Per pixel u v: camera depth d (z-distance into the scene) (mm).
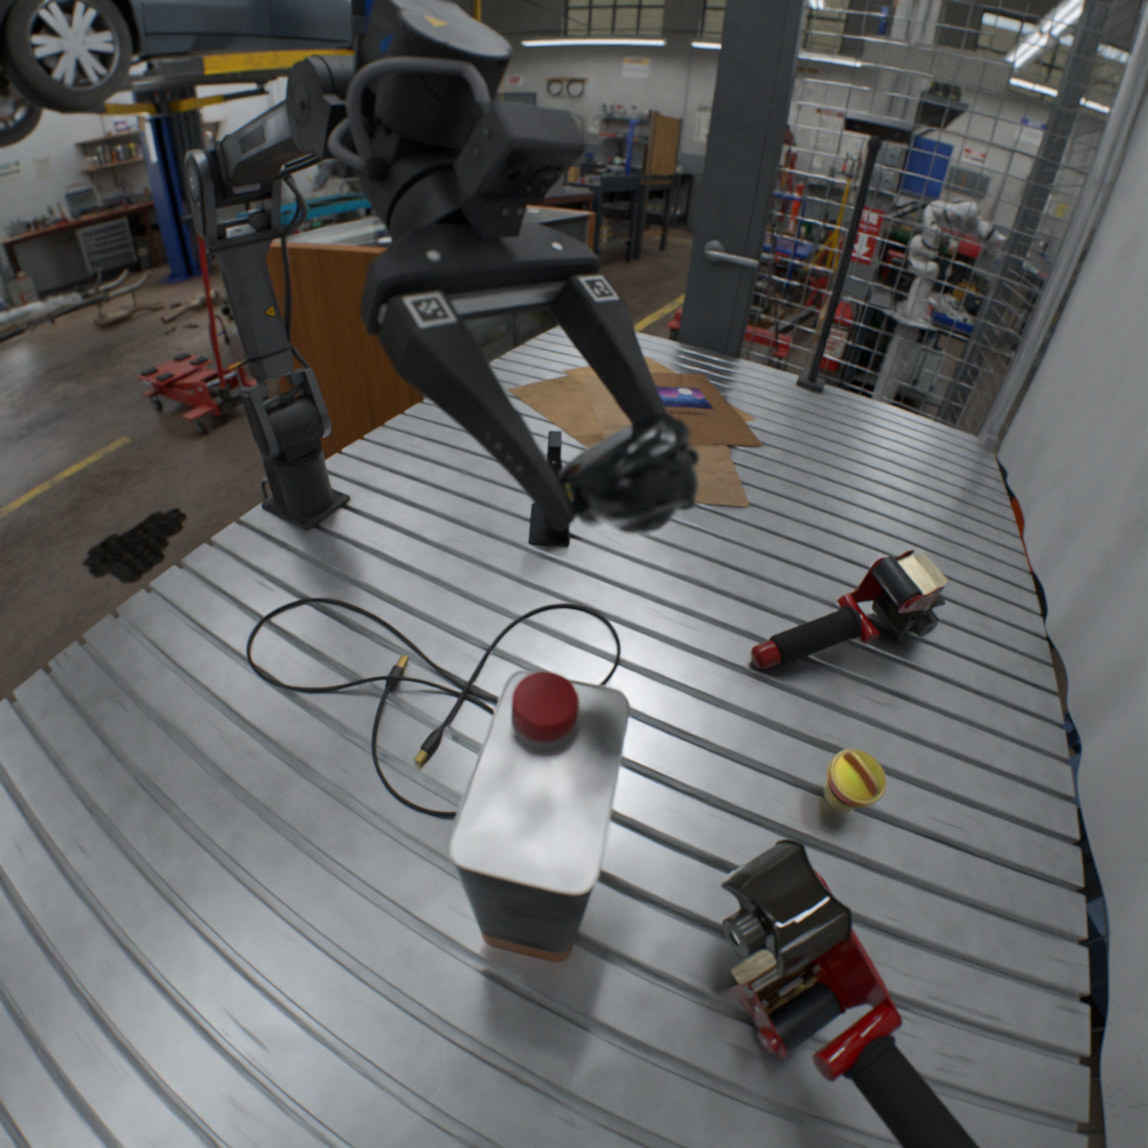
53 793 371
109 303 4499
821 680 529
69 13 1678
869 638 524
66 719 426
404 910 354
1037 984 309
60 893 312
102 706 443
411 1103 265
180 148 4292
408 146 238
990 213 6100
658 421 241
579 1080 276
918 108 2218
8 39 1451
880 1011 249
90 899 324
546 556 653
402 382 1305
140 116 3880
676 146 5384
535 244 261
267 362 549
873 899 365
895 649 564
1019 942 327
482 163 201
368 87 228
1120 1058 235
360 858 377
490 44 206
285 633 542
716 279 1242
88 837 350
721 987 322
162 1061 248
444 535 665
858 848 398
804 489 795
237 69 2453
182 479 2102
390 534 661
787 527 719
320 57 235
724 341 1325
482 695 494
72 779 395
